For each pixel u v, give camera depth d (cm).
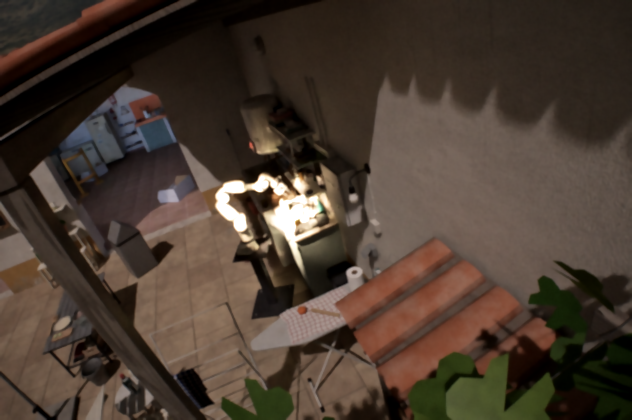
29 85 95.9
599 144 80.4
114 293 483.2
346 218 259.8
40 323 460.6
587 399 93.9
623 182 77.7
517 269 127.8
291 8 223.2
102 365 345.0
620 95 70.8
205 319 398.9
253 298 410.2
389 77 160.3
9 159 108.1
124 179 913.5
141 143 1139.5
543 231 109.0
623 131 73.3
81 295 132.8
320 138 287.2
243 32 420.1
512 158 110.3
